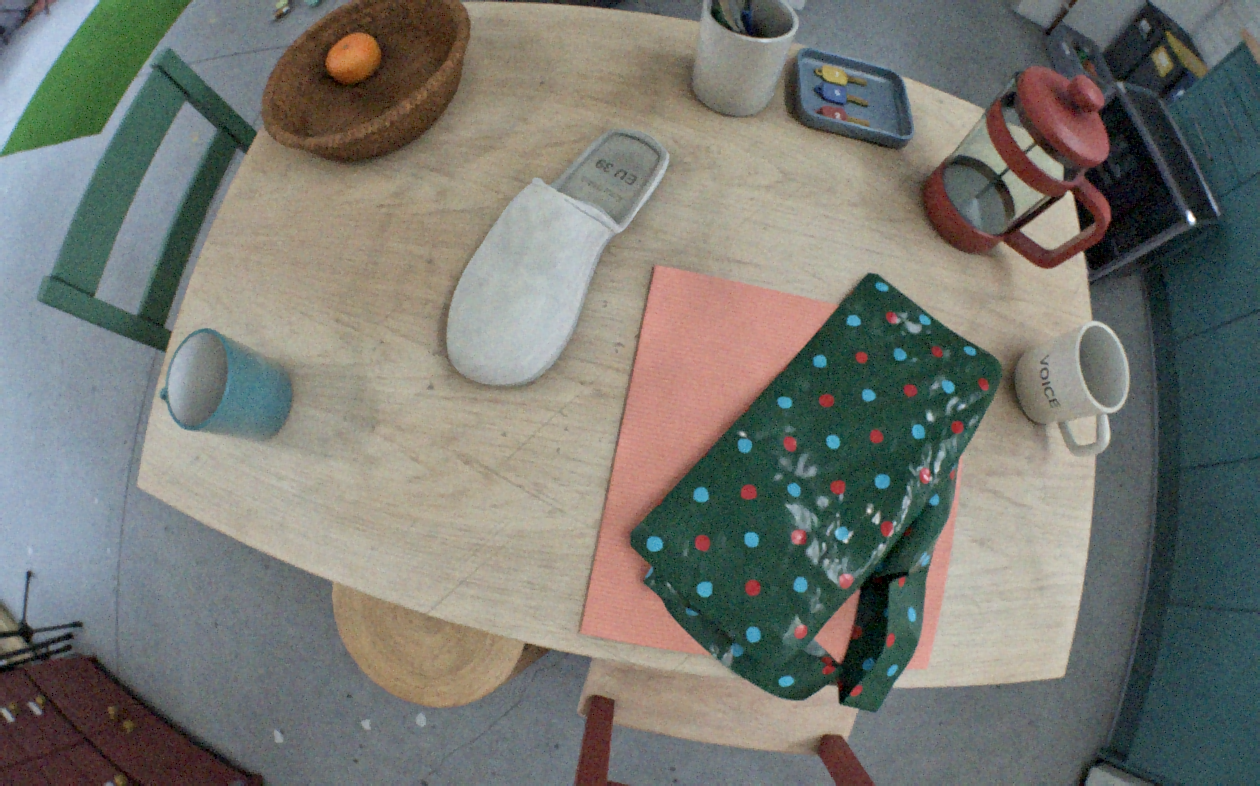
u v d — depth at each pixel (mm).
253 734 924
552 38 486
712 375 406
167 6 1541
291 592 1026
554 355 395
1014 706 998
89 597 952
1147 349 1241
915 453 348
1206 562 805
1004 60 1490
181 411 309
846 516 350
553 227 355
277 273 420
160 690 917
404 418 395
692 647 361
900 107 472
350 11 421
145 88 387
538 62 477
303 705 961
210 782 736
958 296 434
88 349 1131
